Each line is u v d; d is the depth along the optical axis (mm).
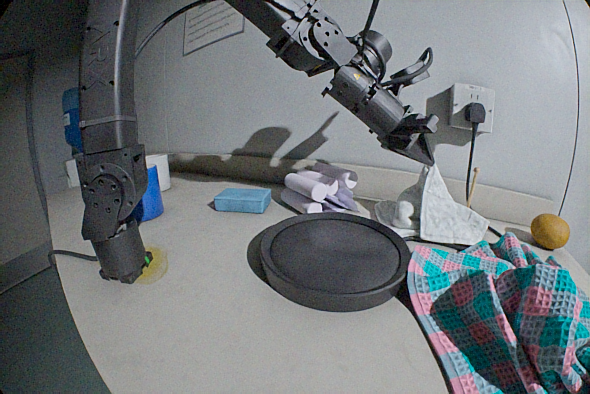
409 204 304
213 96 588
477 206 357
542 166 267
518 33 200
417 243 278
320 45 189
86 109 122
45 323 657
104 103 129
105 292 163
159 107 732
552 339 58
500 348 99
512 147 296
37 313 683
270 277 199
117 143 147
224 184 559
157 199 343
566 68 160
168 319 151
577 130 191
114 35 109
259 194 389
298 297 177
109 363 96
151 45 654
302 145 514
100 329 121
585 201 211
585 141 183
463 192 364
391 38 339
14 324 476
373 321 160
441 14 270
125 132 153
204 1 185
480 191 345
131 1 106
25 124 795
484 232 272
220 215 366
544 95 219
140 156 194
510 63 239
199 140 674
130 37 130
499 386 74
